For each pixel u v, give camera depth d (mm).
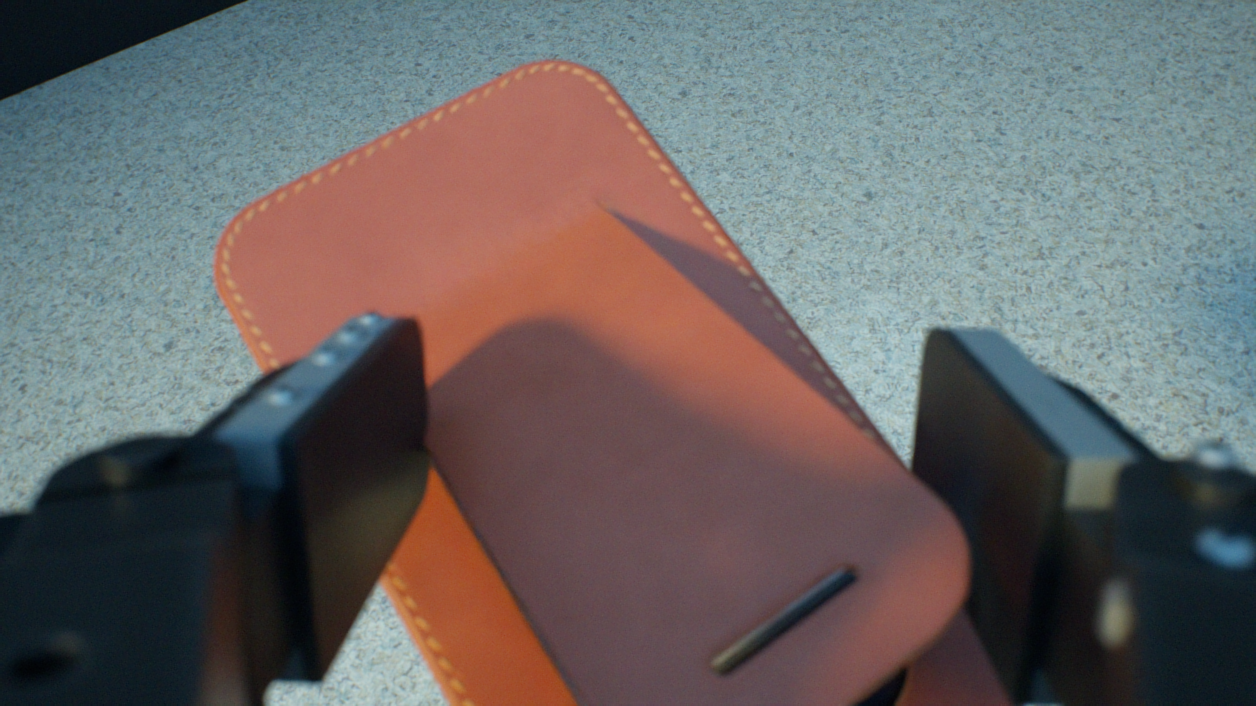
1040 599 73
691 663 83
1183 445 395
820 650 82
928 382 103
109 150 576
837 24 600
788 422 100
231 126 581
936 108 542
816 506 92
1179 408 406
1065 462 69
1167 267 456
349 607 84
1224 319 434
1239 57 552
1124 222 476
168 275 503
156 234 525
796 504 92
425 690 355
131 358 469
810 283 466
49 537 55
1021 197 493
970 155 515
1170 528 57
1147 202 484
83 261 515
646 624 87
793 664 81
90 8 616
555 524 97
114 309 491
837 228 488
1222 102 528
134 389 456
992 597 81
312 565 75
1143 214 479
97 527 56
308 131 572
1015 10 596
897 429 411
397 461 98
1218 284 447
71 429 444
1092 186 494
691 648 84
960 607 82
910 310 451
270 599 71
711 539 92
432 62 606
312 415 76
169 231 525
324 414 77
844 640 82
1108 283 452
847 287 463
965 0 607
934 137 526
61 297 499
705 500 95
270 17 656
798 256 478
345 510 83
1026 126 527
